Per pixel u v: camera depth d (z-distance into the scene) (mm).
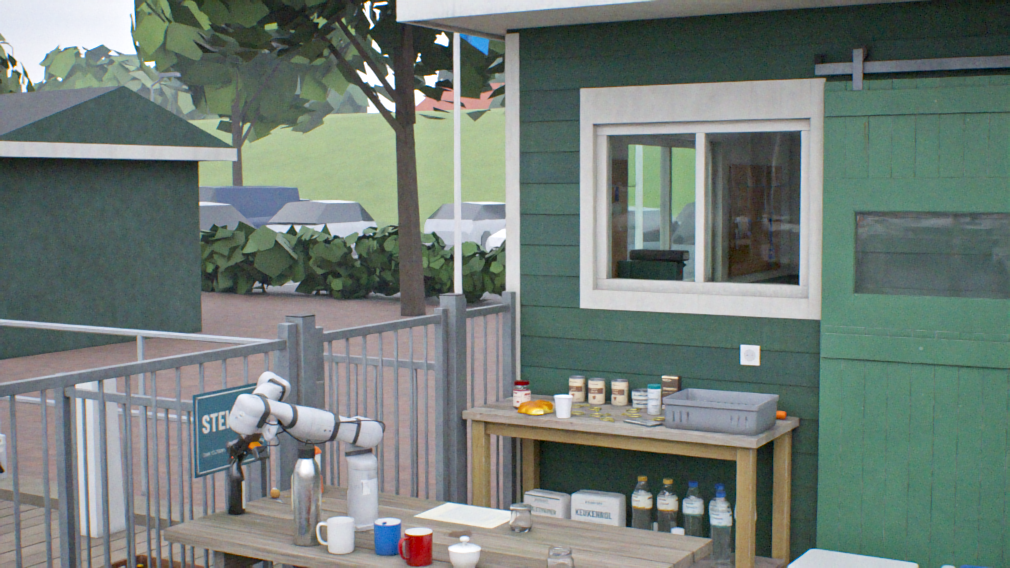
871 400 5160
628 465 5790
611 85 5707
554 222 5900
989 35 4894
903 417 5100
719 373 5542
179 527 4035
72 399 3782
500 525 4059
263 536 3933
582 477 5915
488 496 5613
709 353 5562
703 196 5563
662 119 5594
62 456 5119
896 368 5101
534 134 5921
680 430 5102
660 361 5679
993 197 4871
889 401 5124
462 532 3974
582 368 5874
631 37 5645
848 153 5141
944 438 5024
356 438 3953
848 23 5163
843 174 5157
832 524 5275
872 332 5140
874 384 5150
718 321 5532
